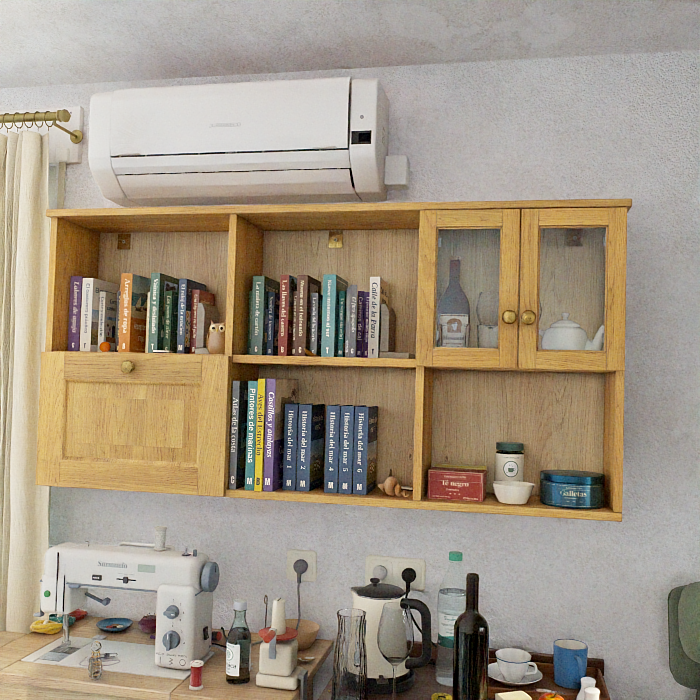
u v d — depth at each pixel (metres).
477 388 2.072
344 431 1.960
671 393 1.981
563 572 2.015
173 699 1.724
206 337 2.104
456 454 2.075
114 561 1.911
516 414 2.048
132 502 2.268
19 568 2.125
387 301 2.110
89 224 2.193
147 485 1.993
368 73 2.181
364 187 2.047
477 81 2.117
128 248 2.294
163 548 1.954
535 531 2.034
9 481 2.170
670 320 1.989
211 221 2.102
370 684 1.804
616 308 1.778
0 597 2.160
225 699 1.701
